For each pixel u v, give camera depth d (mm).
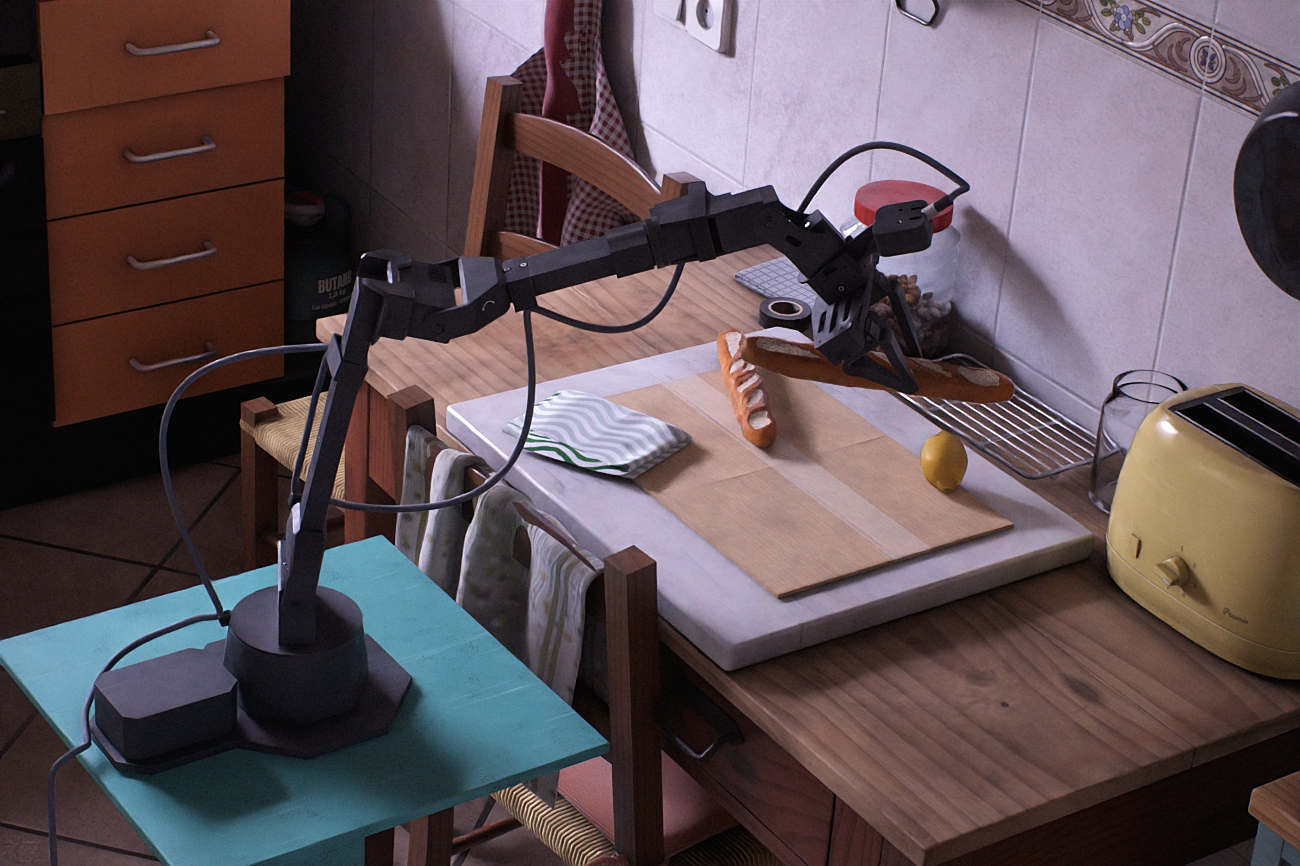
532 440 2800
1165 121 2776
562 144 3566
